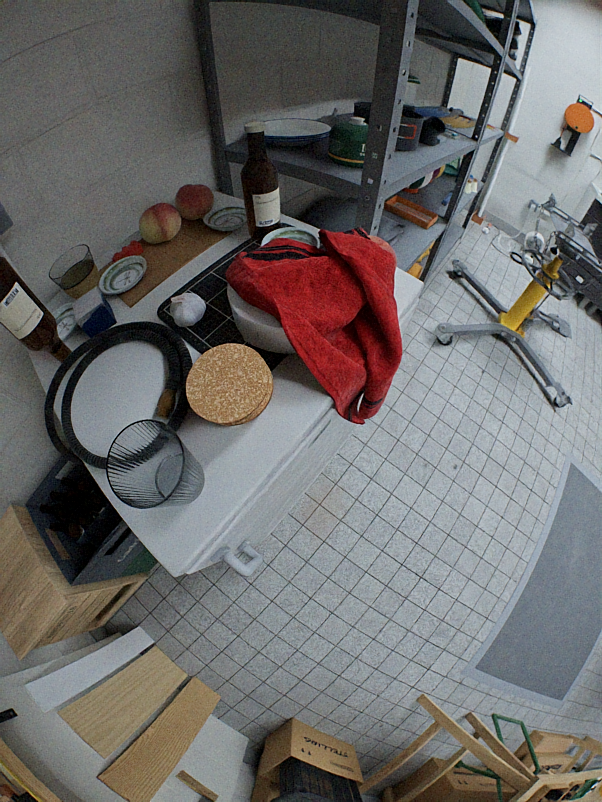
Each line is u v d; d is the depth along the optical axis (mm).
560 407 1231
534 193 1528
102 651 570
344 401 381
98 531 750
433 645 797
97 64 201
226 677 749
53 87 178
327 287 334
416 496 1086
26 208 301
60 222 380
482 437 1189
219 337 383
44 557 515
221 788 275
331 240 340
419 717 626
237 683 739
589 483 1040
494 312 1534
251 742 587
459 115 1018
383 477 1124
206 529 280
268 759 449
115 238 511
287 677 760
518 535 976
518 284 1676
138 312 412
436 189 1257
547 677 592
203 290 424
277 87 507
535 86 821
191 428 330
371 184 411
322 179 464
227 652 804
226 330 388
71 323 398
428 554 978
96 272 421
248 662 788
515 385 1311
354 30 444
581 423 1201
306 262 334
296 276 335
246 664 783
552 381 1210
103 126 312
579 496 1017
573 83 580
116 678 510
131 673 574
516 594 850
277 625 866
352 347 372
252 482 304
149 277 443
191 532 278
